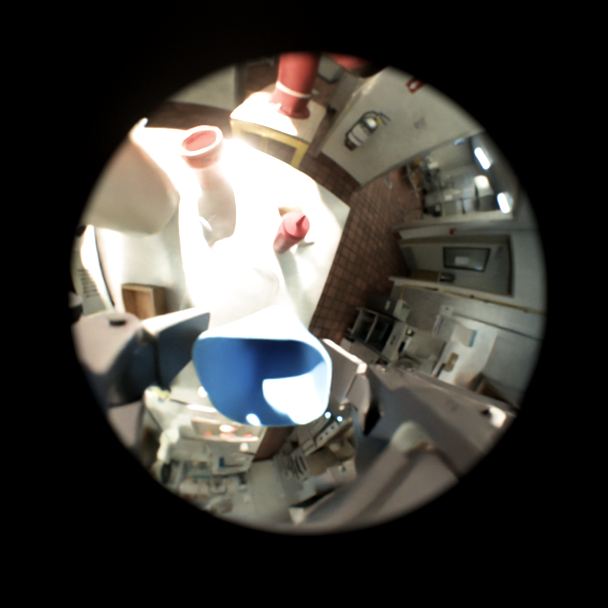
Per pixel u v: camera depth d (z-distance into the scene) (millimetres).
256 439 423
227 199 222
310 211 333
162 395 148
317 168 1065
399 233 1852
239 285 294
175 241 183
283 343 131
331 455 1203
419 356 1208
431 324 1203
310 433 1409
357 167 967
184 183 144
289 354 108
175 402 212
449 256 1430
